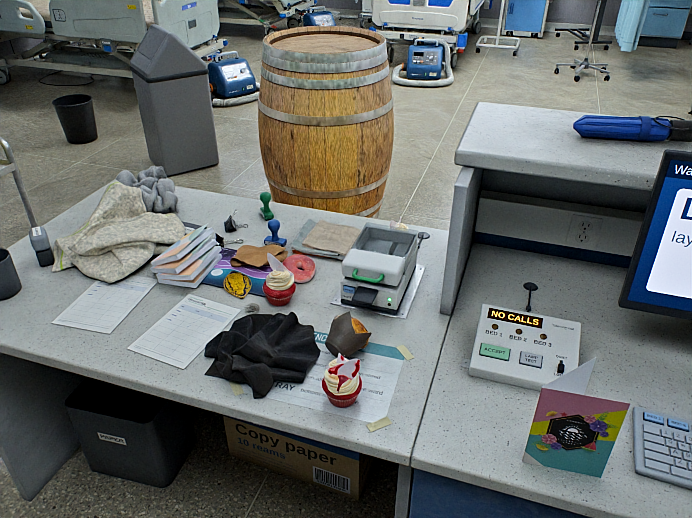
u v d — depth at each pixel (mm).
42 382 1671
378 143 2738
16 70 5652
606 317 1286
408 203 3317
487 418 1042
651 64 5880
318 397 1084
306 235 1548
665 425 1015
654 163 1119
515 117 1337
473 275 1423
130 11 4278
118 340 1218
